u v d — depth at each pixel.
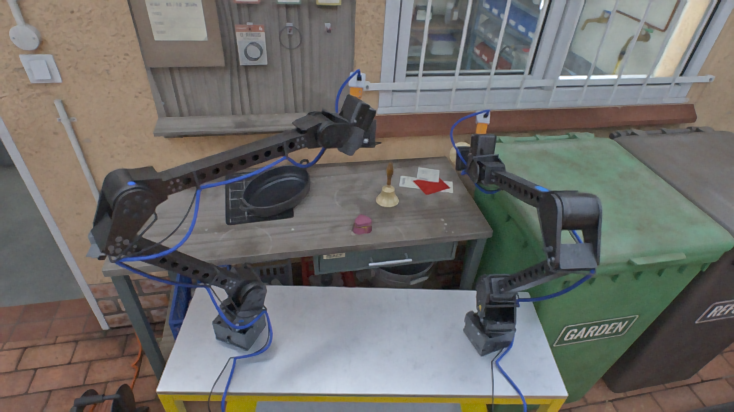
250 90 1.475
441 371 1.091
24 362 1.898
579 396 1.885
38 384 1.826
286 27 1.342
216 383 1.026
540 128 1.796
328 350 1.116
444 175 1.726
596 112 1.852
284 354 1.098
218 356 1.081
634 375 1.856
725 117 2.062
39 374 1.860
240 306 1.029
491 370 1.103
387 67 1.549
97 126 1.458
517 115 1.775
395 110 1.662
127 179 0.731
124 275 1.275
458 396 1.051
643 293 1.377
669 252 1.219
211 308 1.193
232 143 1.602
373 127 1.086
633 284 1.324
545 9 1.505
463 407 1.644
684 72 1.874
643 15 1.609
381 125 1.651
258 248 1.336
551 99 1.744
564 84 1.726
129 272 1.252
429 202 1.580
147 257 0.773
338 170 1.702
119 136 1.495
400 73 1.595
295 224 1.435
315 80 1.502
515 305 1.091
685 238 1.244
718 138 1.754
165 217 1.418
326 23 1.392
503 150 1.551
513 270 1.467
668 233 1.245
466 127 1.718
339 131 0.942
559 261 0.750
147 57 1.310
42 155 1.479
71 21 1.257
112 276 1.260
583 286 1.269
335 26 1.405
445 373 1.087
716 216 1.354
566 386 1.773
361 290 1.280
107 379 1.863
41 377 1.850
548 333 1.422
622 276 1.278
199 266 0.912
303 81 1.495
